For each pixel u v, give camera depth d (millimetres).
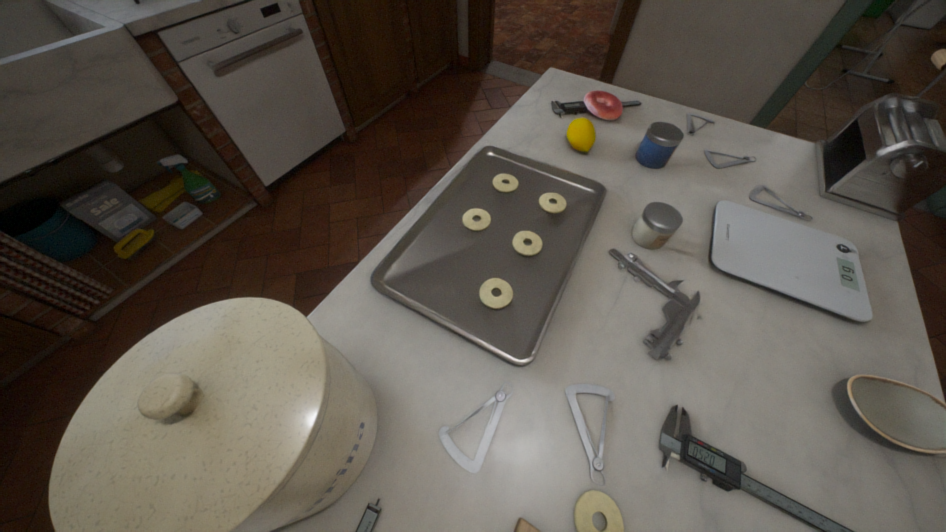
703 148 716
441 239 545
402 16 2030
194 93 1284
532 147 702
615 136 734
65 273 1175
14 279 1083
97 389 224
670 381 420
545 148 701
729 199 622
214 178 1749
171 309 1404
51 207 1393
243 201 1655
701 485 355
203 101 1331
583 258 531
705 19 1790
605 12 3622
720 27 1781
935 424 382
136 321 1367
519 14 3522
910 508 348
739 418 396
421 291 486
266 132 1591
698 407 402
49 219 1290
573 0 3827
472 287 492
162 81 1151
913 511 346
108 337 1327
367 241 1649
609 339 451
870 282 518
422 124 2263
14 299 1094
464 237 549
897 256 551
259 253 1588
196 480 190
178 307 1410
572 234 559
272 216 1731
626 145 715
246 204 1722
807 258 521
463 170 626
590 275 512
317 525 327
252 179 1636
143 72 1096
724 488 351
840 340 459
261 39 1401
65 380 1226
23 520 986
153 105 1155
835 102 2587
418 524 330
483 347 440
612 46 2097
